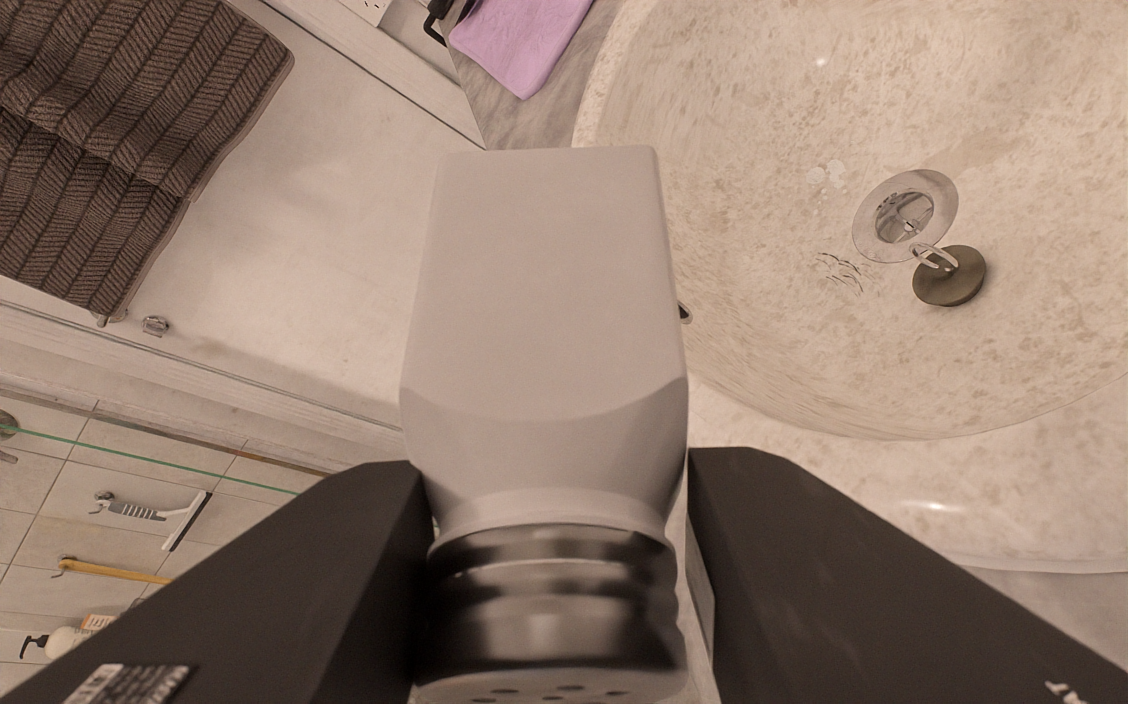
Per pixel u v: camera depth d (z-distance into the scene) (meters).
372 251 1.293
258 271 1.252
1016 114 0.369
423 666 0.085
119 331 1.250
